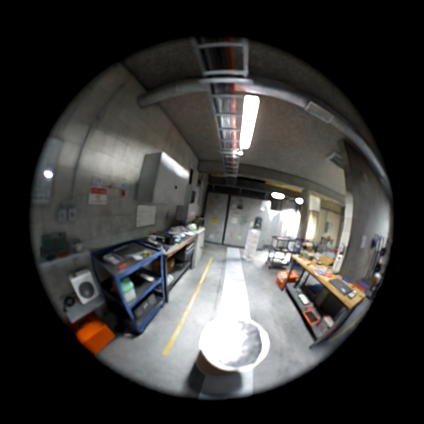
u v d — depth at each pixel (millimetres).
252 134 1547
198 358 355
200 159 3126
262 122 1163
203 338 381
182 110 1122
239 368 158
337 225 3664
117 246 852
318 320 499
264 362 307
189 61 274
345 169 669
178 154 1972
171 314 1004
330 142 784
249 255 3028
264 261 3079
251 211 4061
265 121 1119
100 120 359
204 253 3321
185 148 2183
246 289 1743
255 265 2794
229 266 2655
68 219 335
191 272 2169
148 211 1472
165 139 1434
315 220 3757
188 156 2437
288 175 2740
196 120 1380
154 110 927
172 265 1862
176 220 2470
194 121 1408
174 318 949
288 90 344
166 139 1458
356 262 568
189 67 361
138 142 954
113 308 595
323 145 962
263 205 3976
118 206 930
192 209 2588
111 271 505
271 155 2087
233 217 4192
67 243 315
